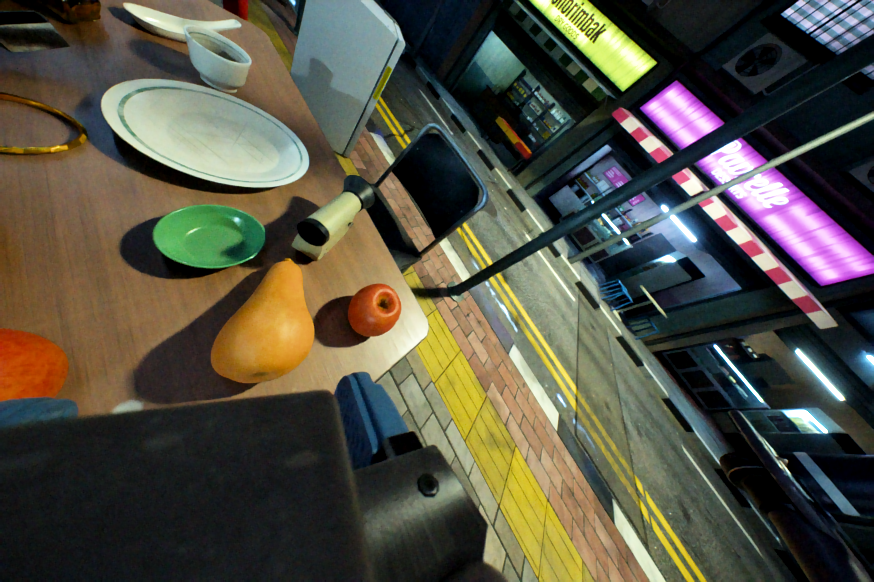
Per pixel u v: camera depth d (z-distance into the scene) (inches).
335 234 10.26
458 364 48.88
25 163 6.45
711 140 29.75
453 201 29.74
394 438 2.32
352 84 48.73
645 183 34.32
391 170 33.27
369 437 2.35
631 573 48.47
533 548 37.55
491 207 130.18
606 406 85.60
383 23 41.68
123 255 6.72
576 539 44.05
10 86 7.12
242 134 11.75
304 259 10.37
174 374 6.13
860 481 5.12
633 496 64.56
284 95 16.15
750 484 6.07
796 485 5.26
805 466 5.68
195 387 6.25
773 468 5.51
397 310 9.80
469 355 52.55
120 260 6.63
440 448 36.44
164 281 6.99
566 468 53.06
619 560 48.28
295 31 85.79
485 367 53.89
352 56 44.77
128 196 7.53
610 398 92.26
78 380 5.19
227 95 11.79
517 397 55.52
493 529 35.06
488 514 35.75
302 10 81.78
